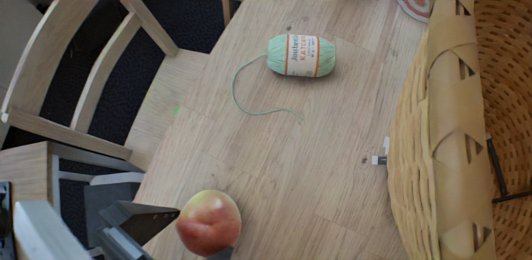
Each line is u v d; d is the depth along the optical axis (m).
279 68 0.354
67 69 1.290
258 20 0.414
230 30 0.412
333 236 0.333
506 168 0.293
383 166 0.350
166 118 0.702
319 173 0.353
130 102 1.210
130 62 1.264
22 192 0.411
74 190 1.124
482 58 0.254
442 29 0.092
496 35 0.220
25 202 0.119
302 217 0.341
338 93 0.378
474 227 0.076
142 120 0.705
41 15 1.075
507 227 0.256
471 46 0.086
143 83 1.229
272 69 0.371
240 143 0.369
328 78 0.384
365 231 0.331
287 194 0.349
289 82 0.385
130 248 0.195
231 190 0.354
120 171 1.134
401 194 0.166
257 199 0.350
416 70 0.156
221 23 1.282
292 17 0.412
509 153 0.290
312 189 0.349
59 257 0.102
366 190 0.344
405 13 0.406
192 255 0.336
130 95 1.219
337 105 0.374
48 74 0.394
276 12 0.416
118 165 0.709
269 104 0.379
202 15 1.302
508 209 0.269
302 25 0.407
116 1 1.380
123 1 0.503
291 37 0.342
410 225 0.149
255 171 0.359
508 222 0.257
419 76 0.145
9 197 0.403
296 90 0.382
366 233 0.331
